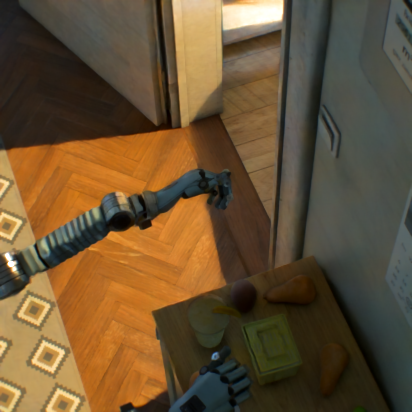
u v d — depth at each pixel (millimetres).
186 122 3650
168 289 3310
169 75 3410
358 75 1728
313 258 2335
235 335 2232
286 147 2283
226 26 3744
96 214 2124
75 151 3629
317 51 1844
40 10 3878
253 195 3498
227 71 3817
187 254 3381
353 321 2262
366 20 1136
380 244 1907
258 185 3527
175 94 3510
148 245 3405
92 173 3574
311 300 2238
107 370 3156
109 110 3728
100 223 2110
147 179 3553
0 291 2089
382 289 1982
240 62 3840
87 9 3533
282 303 2273
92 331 3233
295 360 2114
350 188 1978
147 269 3354
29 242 3419
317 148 2109
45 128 3691
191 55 3364
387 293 1958
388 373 2119
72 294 3309
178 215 3468
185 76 3426
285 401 2142
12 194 3529
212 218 3457
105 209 2118
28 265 2118
